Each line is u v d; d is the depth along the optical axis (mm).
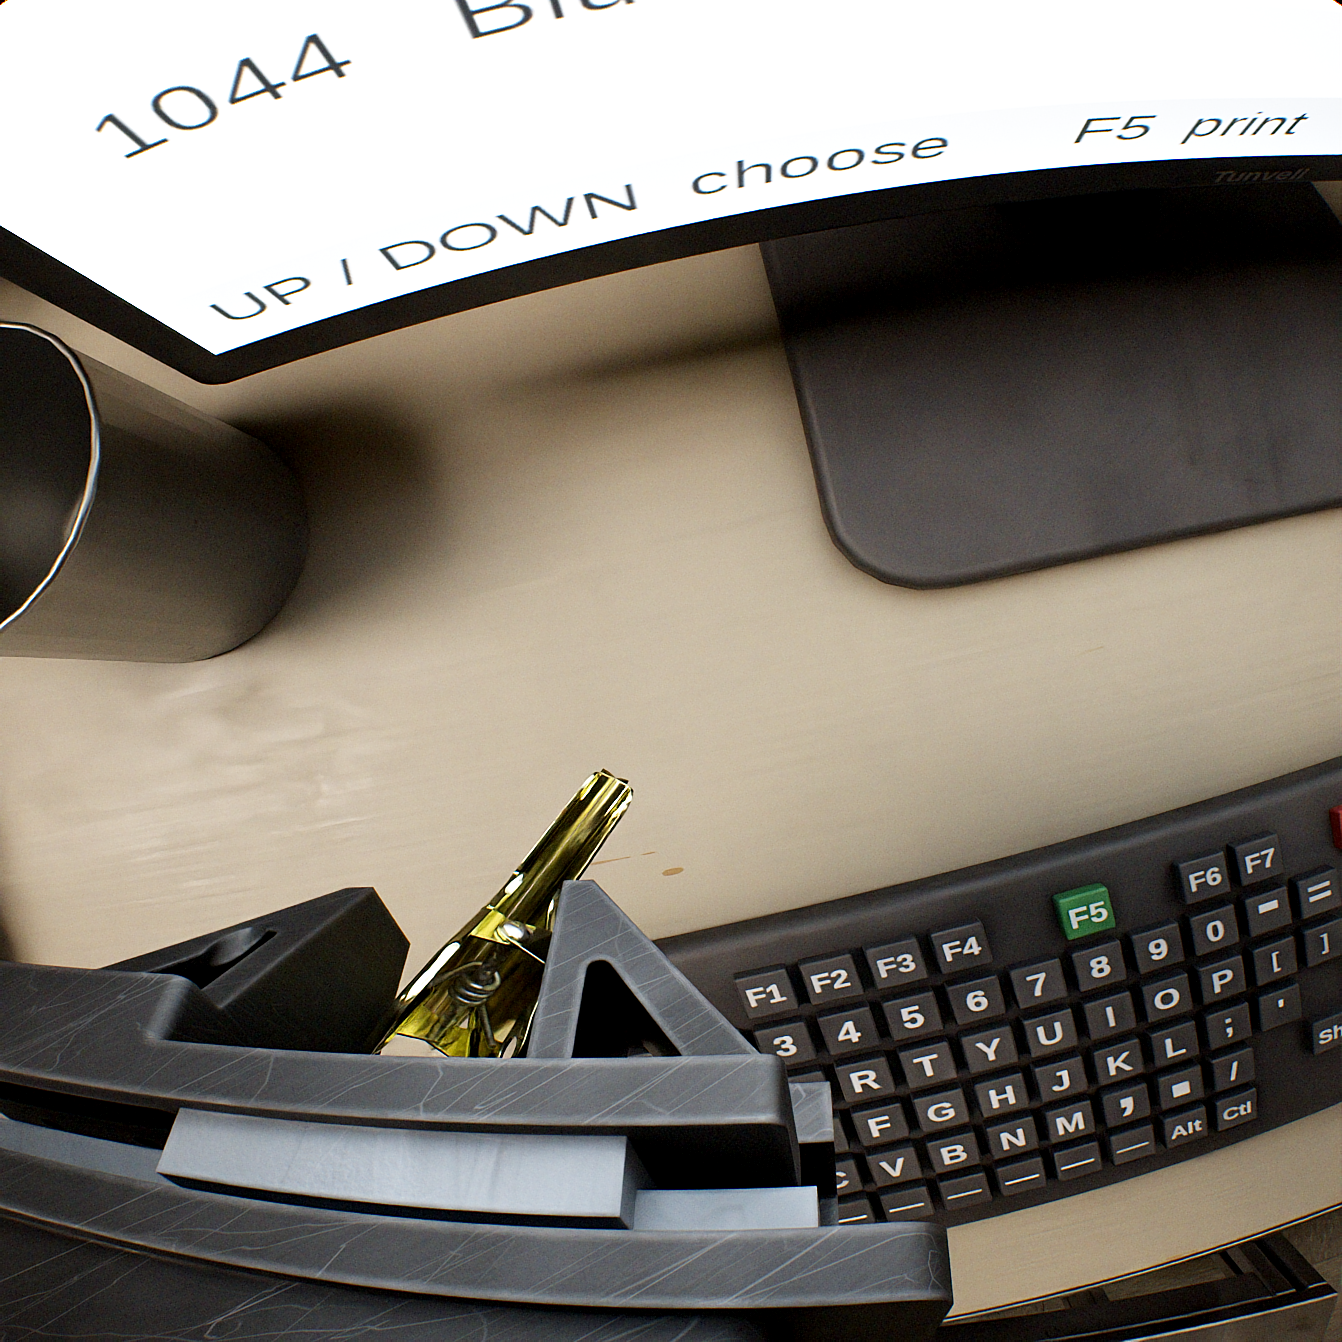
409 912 301
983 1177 266
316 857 304
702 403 294
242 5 81
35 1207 60
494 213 152
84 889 313
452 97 114
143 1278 57
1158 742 280
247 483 262
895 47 117
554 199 152
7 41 71
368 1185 65
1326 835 257
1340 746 274
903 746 288
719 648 293
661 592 295
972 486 273
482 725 299
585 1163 65
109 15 74
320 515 305
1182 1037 258
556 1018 104
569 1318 54
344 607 304
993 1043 262
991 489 272
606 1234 57
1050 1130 263
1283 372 263
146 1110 80
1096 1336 431
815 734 290
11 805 316
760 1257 54
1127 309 268
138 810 310
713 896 292
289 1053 75
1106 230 268
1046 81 129
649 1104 67
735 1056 70
